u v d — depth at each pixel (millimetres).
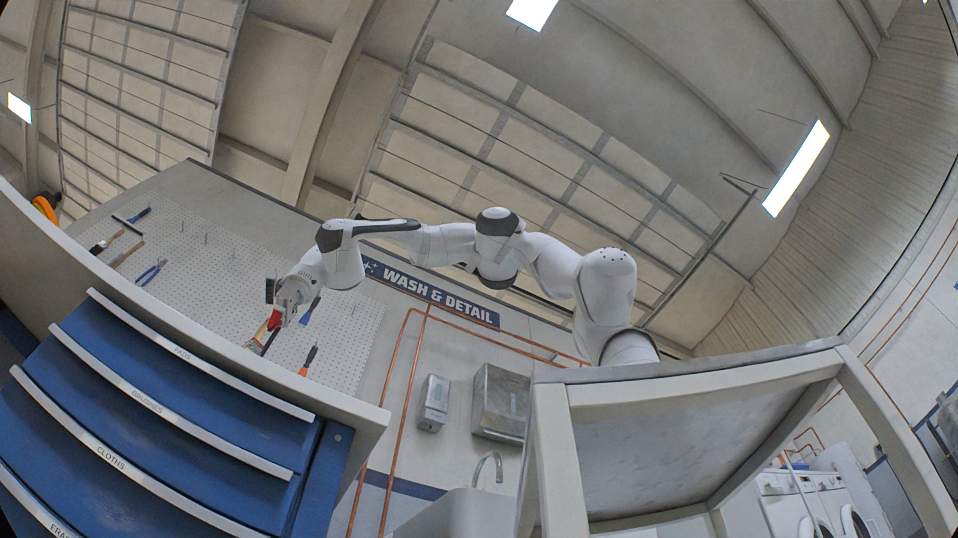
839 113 3131
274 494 359
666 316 4746
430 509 664
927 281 1852
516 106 2932
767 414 319
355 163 3682
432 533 603
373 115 3436
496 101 2873
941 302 1626
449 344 1785
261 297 1369
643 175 3219
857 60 2818
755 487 811
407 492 1067
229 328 1166
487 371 1575
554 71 3260
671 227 3502
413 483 1106
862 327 2558
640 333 534
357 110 3401
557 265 732
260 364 476
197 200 1585
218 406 405
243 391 428
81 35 2044
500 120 3001
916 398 1622
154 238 1220
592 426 307
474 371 1716
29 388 194
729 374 259
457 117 2995
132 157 3019
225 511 303
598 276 592
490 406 1415
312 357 1272
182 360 418
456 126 3038
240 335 1175
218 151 3514
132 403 319
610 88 3332
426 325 1813
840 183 3335
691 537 913
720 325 4790
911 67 2090
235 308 1249
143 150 3015
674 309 4674
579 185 3304
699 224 3469
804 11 2651
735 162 3693
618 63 3227
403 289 1942
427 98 2905
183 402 374
